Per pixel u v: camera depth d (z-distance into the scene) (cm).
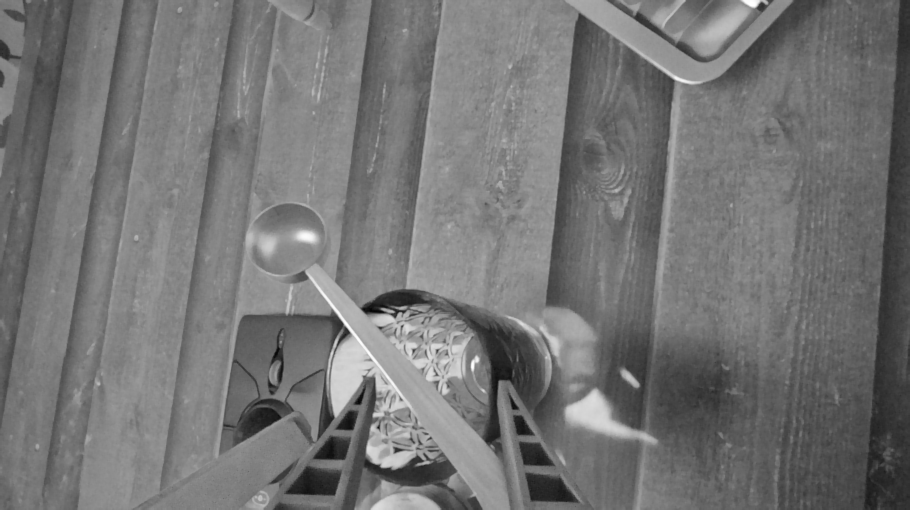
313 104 42.3
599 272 30.9
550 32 33.9
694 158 29.2
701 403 27.8
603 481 29.5
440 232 35.9
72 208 56.0
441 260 35.6
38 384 55.3
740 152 28.3
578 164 32.1
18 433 56.0
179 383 45.7
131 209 51.4
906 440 24.0
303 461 14.6
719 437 27.3
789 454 25.9
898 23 25.8
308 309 40.3
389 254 37.5
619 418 29.5
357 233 39.0
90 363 51.7
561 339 31.4
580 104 32.5
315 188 41.2
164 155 50.0
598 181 31.5
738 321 27.4
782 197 27.2
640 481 28.7
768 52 28.2
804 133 27.0
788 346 26.4
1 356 59.1
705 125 29.2
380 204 38.3
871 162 25.7
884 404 24.5
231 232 44.9
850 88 26.4
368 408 17.4
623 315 30.0
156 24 52.9
